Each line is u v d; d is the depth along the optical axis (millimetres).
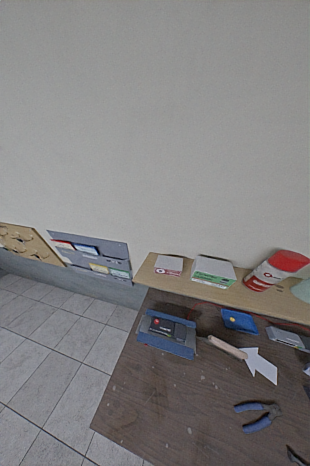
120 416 382
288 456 333
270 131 223
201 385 445
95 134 300
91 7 186
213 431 364
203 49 185
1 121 337
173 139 267
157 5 172
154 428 366
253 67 185
